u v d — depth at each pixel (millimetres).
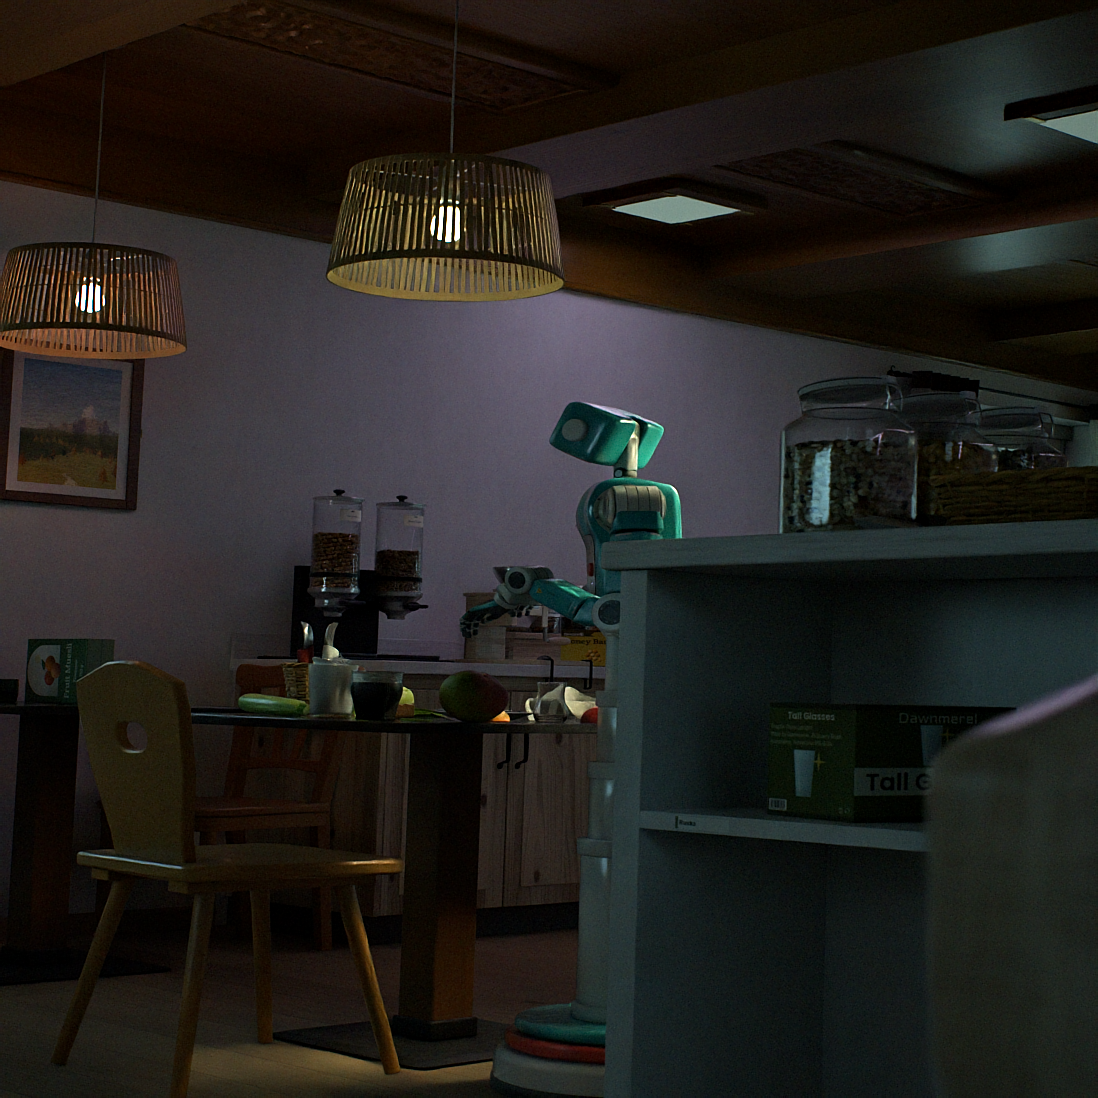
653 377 6852
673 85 4938
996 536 2018
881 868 2485
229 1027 3966
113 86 5250
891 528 2111
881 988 2467
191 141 5665
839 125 5041
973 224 6242
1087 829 294
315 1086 3406
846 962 2507
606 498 3340
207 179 5692
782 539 2204
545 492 6502
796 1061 2487
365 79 5046
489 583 6327
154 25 4380
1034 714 313
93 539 5429
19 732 4777
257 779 5562
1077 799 295
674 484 6889
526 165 3818
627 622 2378
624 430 3477
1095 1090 280
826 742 2224
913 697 2478
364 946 3540
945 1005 294
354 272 4030
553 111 5222
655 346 6866
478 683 3477
